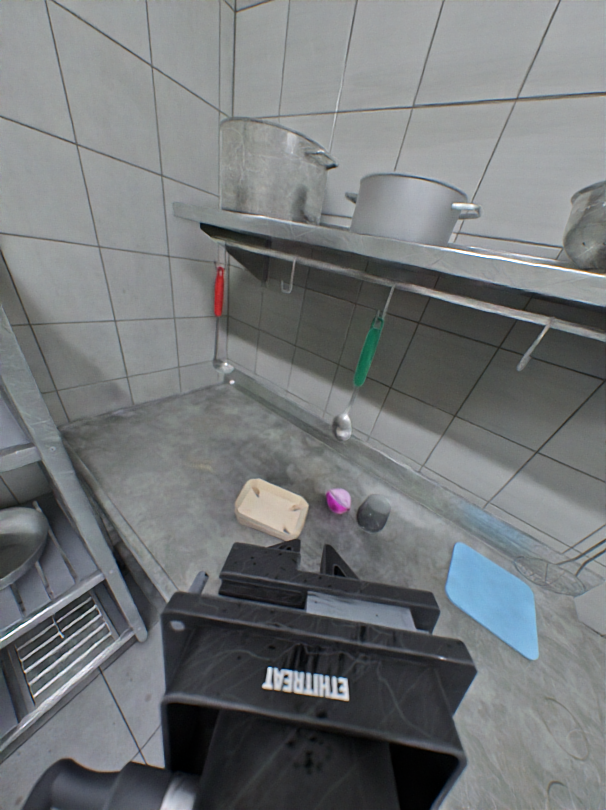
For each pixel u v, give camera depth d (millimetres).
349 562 633
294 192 557
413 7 497
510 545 720
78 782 71
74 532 788
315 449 979
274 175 532
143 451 801
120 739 868
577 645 576
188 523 635
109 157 636
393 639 83
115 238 716
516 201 505
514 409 625
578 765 421
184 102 694
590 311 497
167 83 652
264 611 86
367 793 60
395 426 832
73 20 510
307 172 549
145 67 612
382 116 581
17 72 491
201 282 967
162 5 588
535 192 487
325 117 648
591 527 615
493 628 567
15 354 373
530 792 388
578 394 548
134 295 817
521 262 327
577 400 552
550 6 410
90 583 699
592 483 586
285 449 944
